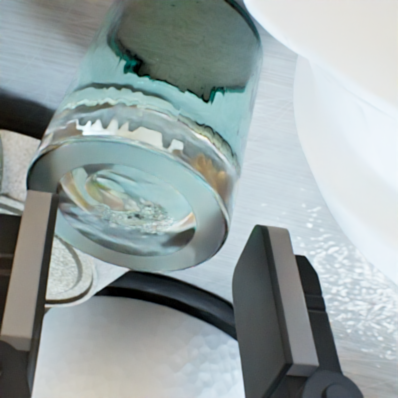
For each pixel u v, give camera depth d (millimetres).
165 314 294
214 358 293
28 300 108
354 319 285
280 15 82
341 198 85
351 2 76
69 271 239
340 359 316
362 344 300
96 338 286
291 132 208
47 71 212
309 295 132
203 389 281
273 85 195
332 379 112
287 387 114
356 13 74
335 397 107
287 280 128
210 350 293
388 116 67
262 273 132
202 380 283
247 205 241
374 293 266
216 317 311
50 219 122
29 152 214
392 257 79
